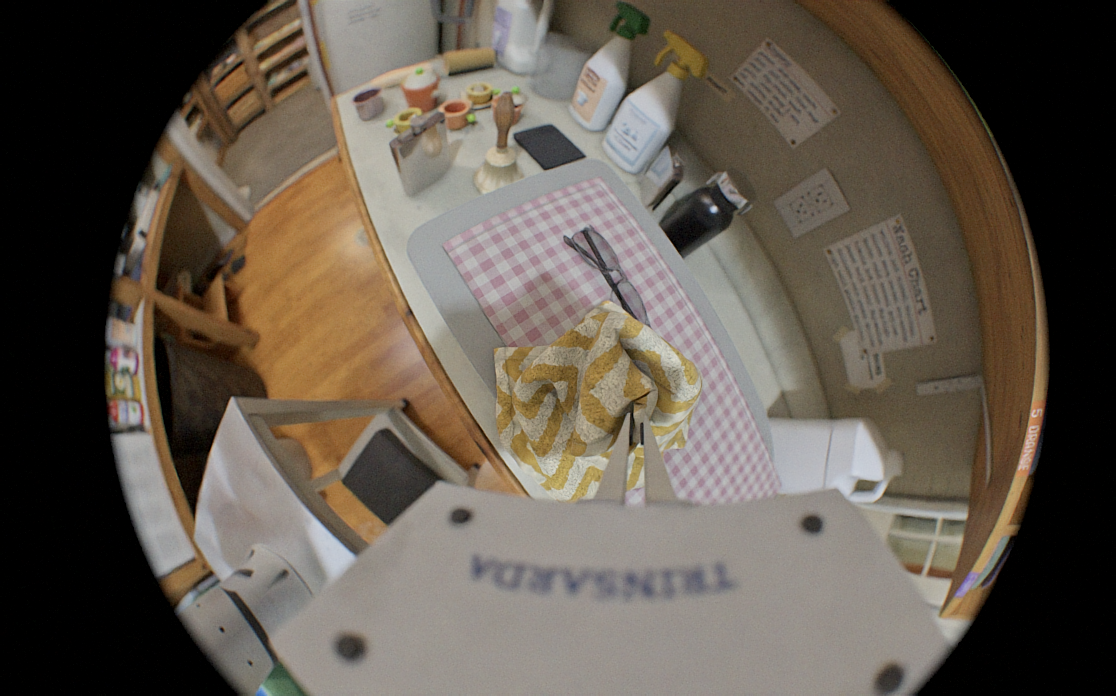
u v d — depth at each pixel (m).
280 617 0.100
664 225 0.394
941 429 0.175
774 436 0.400
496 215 0.272
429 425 1.080
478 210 0.267
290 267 0.906
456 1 0.383
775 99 0.211
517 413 0.226
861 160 0.168
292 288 0.908
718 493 0.311
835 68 0.103
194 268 0.503
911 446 0.243
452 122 0.332
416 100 0.298
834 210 0.247
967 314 0.102
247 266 0.783
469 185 0.352
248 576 0.100
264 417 0.243
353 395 0.984
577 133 0.427
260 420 0.225
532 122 0.402
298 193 0.921
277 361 0.851
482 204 0.269
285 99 0.773
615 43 0.255
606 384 0.162
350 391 0.981
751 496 0.329
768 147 0.277
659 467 0.104
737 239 0.415
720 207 0.302
